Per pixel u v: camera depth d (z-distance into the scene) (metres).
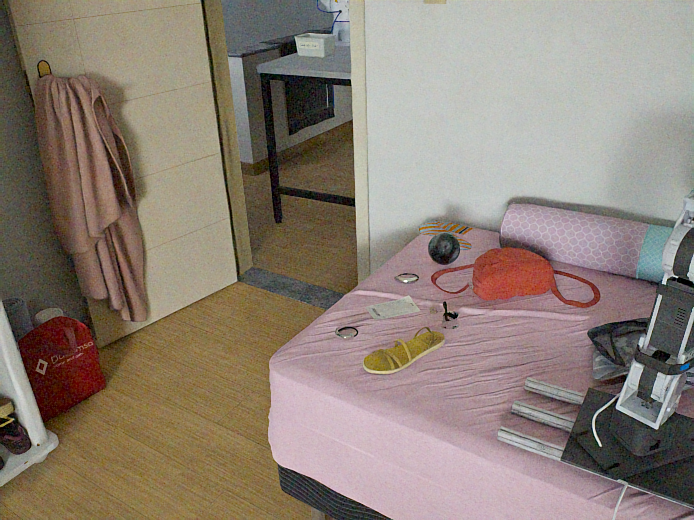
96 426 2.107
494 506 1.219
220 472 1.906
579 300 1.653
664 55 1.619
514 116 1.904
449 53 1.936
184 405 2.186
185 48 2.390
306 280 2.942
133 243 2.437
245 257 3.016
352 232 3.392
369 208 2.355
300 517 1.748
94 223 2.160
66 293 2.465
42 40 2.006
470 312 1.623
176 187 2.543
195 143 2.549
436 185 2.154
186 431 2.070
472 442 1.217
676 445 1.133
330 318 1.618
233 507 1.787
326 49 3.289
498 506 1.213
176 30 2.341
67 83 2.022
